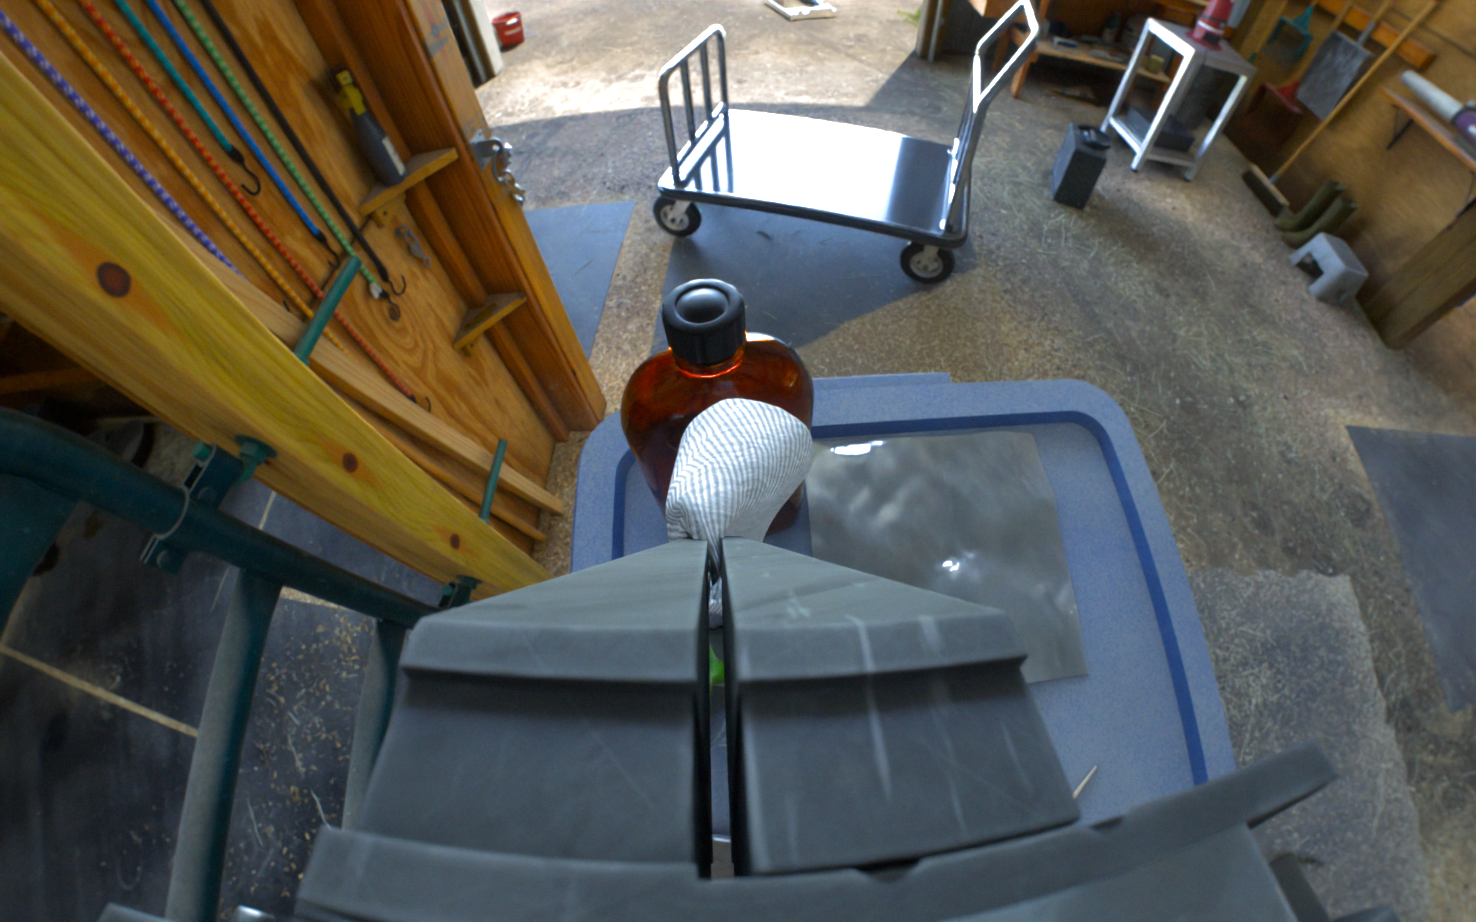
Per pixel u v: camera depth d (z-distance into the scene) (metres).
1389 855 0.844
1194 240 2.063
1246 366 1.689
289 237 0.540
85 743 1.028
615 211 2.097
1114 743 0.296
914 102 2.580
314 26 0.476
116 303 0.255
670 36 3.173
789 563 0.081
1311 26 1.802
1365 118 1.655
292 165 0.509
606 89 2.743
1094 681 0.317
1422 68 1.286
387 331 0.778
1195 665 0.306
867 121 2.452
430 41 0.585
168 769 1.032
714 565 0.119
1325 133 1.920
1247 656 1.185
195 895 0.292
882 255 1.923
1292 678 1.136
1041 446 0.405
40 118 0.174
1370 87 1.579
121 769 1.008
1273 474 1.460
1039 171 2.263
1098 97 2.800
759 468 0.142
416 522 0.698
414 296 0.843
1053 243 1.989
